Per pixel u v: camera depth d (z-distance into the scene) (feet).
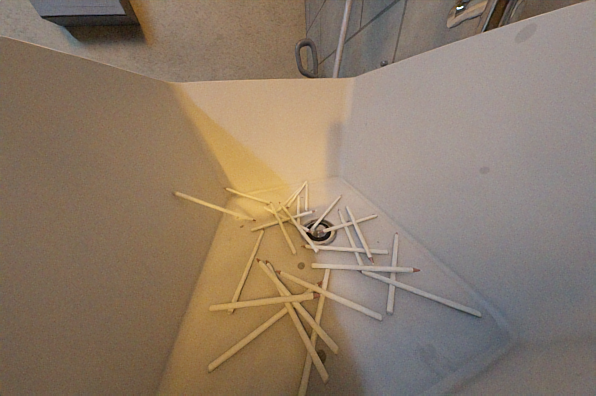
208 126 1.154
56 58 0.396
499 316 0.561
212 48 2.646
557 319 0.422
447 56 0.600
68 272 0.335
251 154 1.365
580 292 0.386
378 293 0.675
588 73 0.328
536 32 0.387
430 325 0.563
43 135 0.344
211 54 2.688
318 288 0.661
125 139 0.560
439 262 0.774
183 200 0.812
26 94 0.327
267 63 2.995
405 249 0.869
